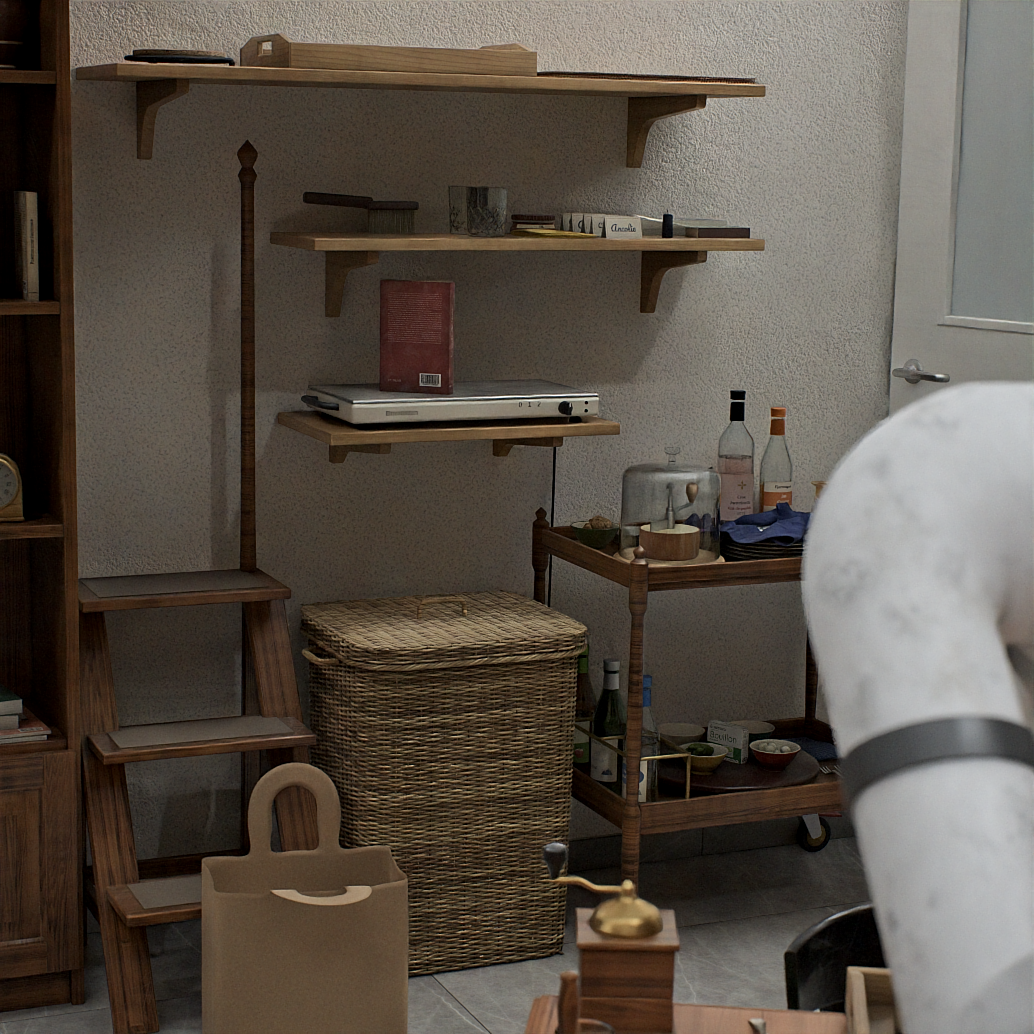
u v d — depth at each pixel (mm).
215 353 4015
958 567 886
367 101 4053
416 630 3901
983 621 885
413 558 4243
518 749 3910
